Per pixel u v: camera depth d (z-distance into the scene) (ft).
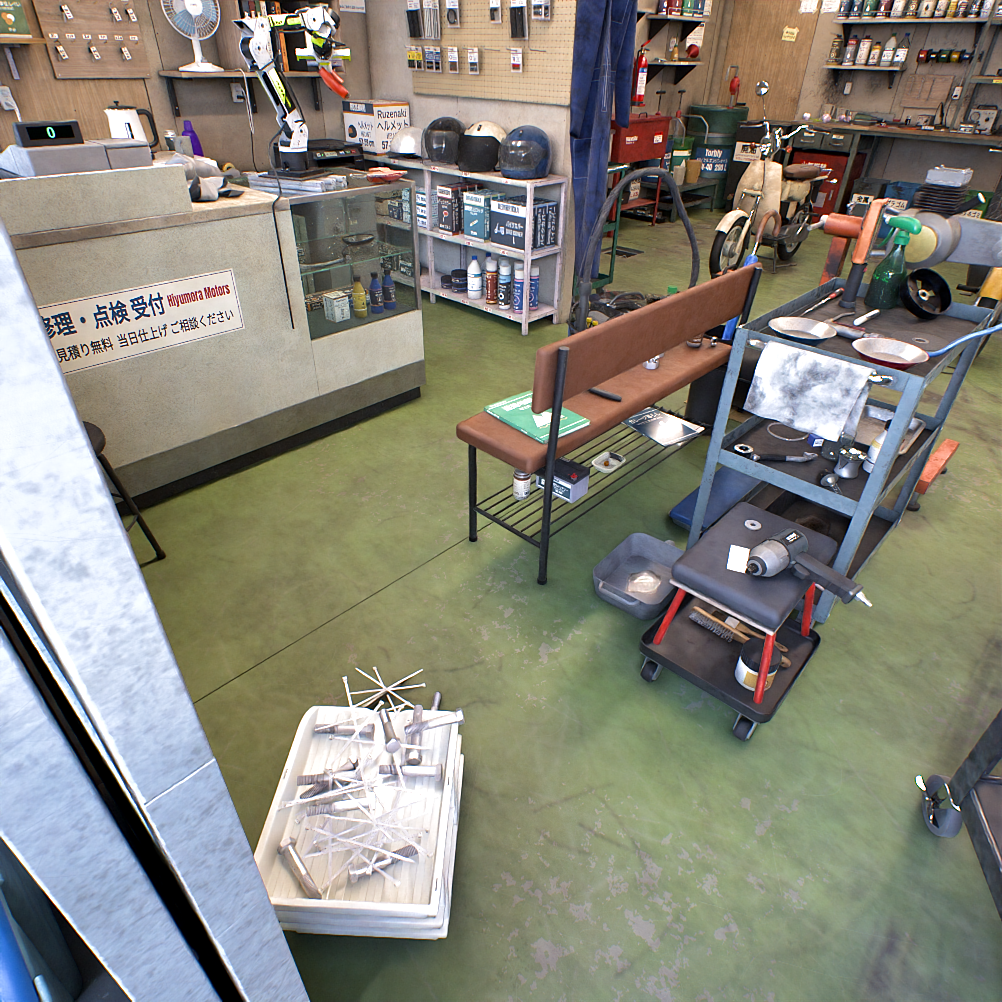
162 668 0.772
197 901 0.991
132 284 6.228
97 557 0.660
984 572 6.649
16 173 6.049
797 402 4.498
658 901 4.001
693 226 19.977
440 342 11.617
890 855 4.260
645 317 5.768
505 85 11.163
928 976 3.700
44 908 3.632
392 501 7.495
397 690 5.283
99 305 6.095
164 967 1.063
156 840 1.054
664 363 7.266
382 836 3.472
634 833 4.349
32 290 5.673
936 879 4.141
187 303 6.670
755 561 4.400
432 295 13.305
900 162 19.495
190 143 10.333
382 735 3.997
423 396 9.788
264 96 12.048
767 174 13.869
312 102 12.729
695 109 21.154
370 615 5.978
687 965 3.723
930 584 6.480
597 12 9.482
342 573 6.449
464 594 6.233
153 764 0.821
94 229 5.819
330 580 6.361
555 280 12.098
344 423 8.922
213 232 6.576
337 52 7.566
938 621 6.053
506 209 11.189
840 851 4.276
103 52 10.055
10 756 0.723
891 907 3.998
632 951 3.775
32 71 9.592
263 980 1.221
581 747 4.881
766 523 5.051
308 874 3.323
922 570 6.657
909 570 6.653
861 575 6.574
